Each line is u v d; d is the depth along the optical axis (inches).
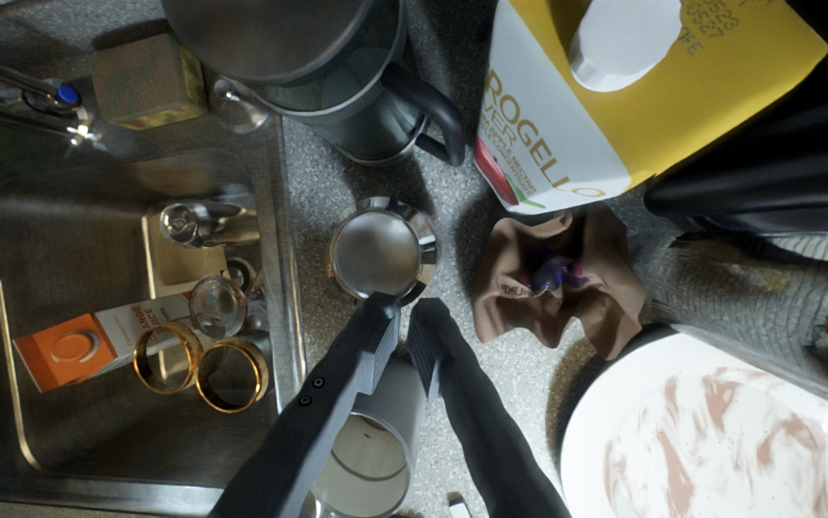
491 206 10.65
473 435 4.06
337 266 6.52
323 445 3.83
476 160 8.76
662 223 9.81
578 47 2.88
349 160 11.40
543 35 3.22
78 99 11.15
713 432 9.77
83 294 17.67
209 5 4.45
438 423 11.48
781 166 4.17
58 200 16.48
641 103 3.08
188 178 15.84
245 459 14.61
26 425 15.18
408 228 6.13
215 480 13.54
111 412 18.32
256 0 4.27
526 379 10.83
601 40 2.78
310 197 11.75
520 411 10.94
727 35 2.92
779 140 6.21
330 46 4.46
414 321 6.05
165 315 16.67
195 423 17.75
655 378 9.54
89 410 17.54
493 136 5.71
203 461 14.74
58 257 16.75
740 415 9.62
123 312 14.96
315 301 11.99
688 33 2.97
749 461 9.66
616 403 9.76
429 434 11.56
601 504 10.04
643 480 10.22
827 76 5.35
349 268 6.65
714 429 9.76
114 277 19.20
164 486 13.68
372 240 6.65
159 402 20.17
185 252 20.41
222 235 16.09
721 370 9.30
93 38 12.12
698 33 2.96
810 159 3.84
